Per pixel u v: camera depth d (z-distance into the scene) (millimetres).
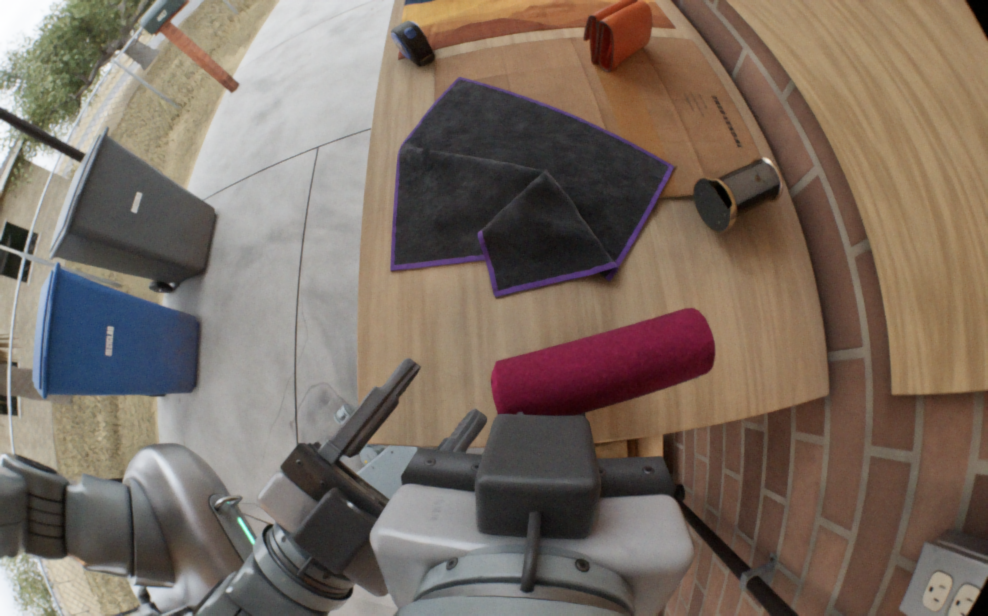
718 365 262
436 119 389
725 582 362
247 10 3150
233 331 1544
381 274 370
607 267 295
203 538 230
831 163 186
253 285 1559
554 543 72
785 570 217
